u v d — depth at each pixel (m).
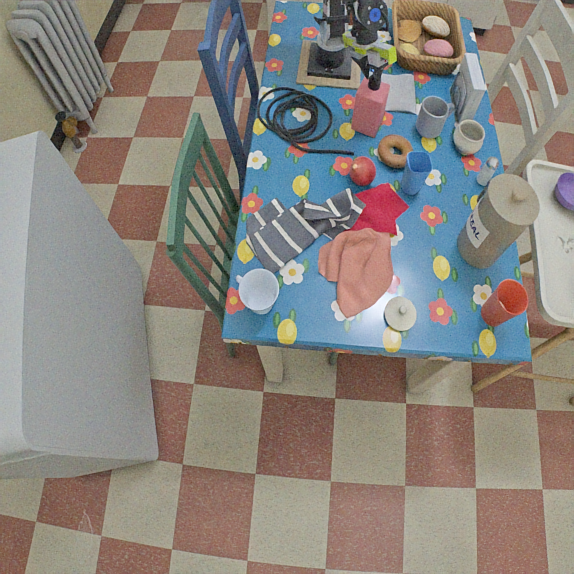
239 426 1.560
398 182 1.039
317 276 0.944
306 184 1.038
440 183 1.038
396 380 1.616
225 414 1.577
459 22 1.195
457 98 1.122
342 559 1.378
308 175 1.049
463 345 0.879
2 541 1.392
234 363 1.651
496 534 1.390
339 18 1.023
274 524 1.427
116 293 1.416
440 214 1.003
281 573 1.364
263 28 2.422
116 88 2.253
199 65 2.301
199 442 1.538
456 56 1.181
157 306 1.744
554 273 0.943
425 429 1.543
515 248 0.967
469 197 1.022
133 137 2.102
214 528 1.422
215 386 1.617
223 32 2.416
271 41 1.254
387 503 1.447
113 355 1.274
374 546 1.392
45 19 1.569
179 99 2.198
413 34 1.244
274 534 1.414
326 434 1.545
